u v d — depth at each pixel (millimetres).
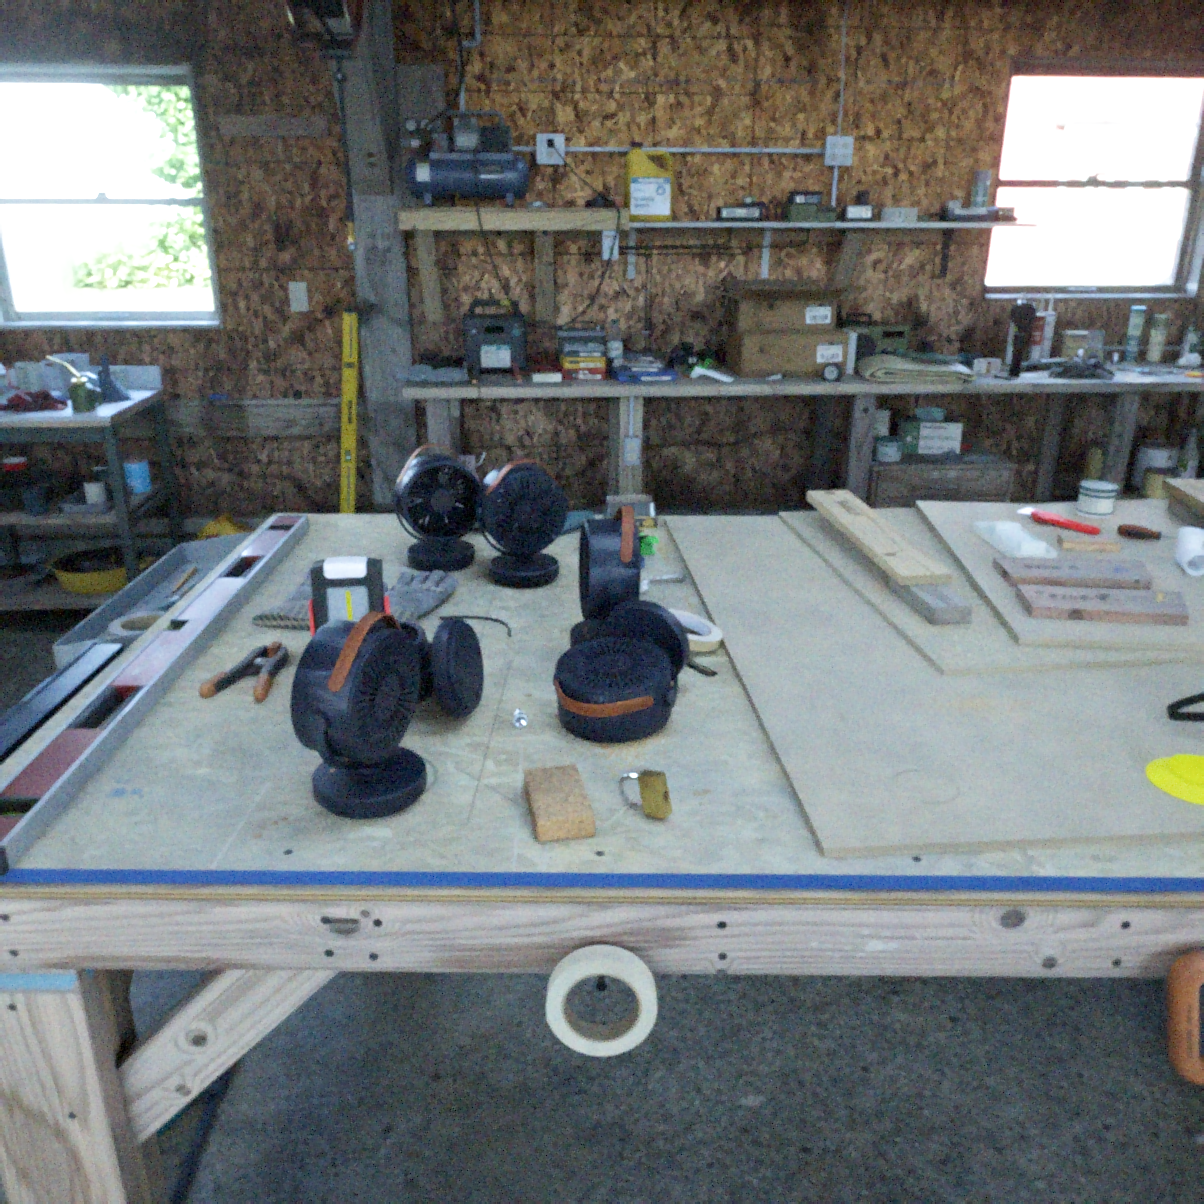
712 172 4275
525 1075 2038
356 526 2191
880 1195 1794
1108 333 4628
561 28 4050
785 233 4360
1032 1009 2210
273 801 1184
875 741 1296
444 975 2301
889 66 4180
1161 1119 1945
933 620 1622
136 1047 1196
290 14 2795
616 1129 1920
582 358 4052
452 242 4301
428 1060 2073
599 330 4296
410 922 1071
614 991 2256
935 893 1059
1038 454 4794
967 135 4294
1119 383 4075
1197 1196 1794
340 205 4221
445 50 4050
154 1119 1221
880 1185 1812
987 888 1063
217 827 1134
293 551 2033
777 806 1178
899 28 4134
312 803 1180
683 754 1288
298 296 4317
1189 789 1174
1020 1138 1904
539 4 4016
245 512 4619
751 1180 1821
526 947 1081
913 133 4276
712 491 4760
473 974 2305
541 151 4150
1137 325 4467
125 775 1237
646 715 1305
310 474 4603
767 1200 1784
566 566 1954
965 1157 1866
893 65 4180
